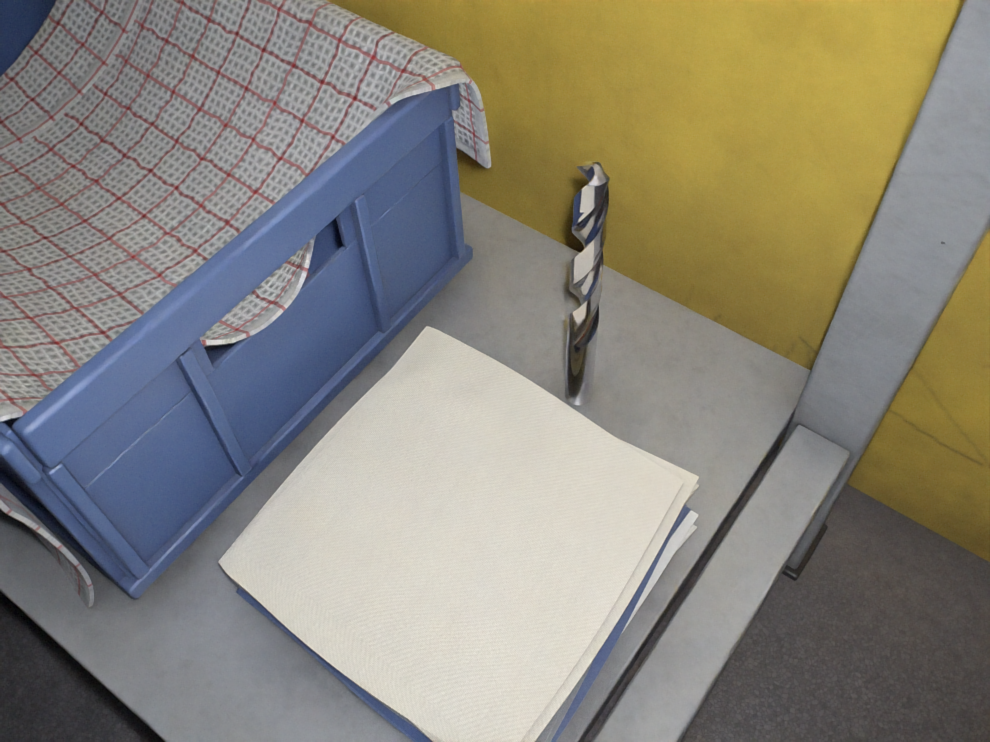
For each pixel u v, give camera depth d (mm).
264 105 561
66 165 591
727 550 527
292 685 491
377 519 493
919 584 698
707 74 558
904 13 460
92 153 592
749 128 566
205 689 491
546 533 486
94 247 542
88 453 430
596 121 642
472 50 669
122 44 610
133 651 504
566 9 590
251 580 480
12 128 608
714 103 569
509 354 610
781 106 541
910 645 672
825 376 530
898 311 464
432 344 559
